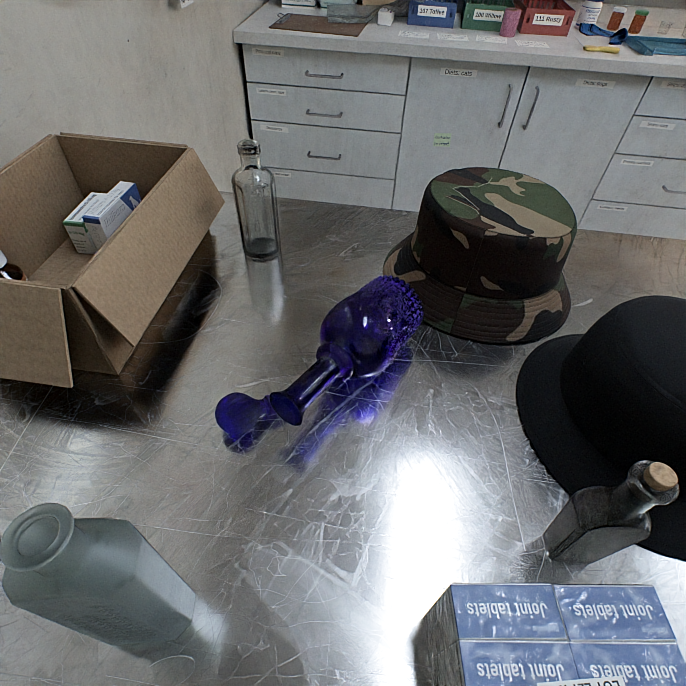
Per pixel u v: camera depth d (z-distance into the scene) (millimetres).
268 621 340
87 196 642
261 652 326
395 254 626
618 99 1495
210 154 1442
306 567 367
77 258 626
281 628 337
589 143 1611
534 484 423
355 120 1668
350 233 697
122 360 498
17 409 460
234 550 374
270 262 641
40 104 743
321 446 443
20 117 707
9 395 472
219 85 1443
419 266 573
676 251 693
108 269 436
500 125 1570
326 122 1689
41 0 719
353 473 424
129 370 499
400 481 420
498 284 518
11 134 695
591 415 410
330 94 1613
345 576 363
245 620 340
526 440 455
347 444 445
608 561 377
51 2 739
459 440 452
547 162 1682
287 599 350
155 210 509
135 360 509
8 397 470
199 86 1305
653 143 1580
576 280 636
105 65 890
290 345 533
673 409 347
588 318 582
